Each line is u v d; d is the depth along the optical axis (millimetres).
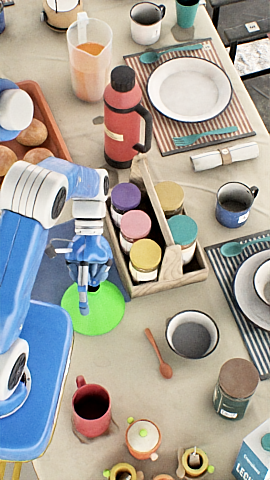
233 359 1821
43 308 1757
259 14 2952
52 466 1852
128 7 2570
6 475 2286
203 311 2050
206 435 1893
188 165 2273
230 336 2018
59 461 1858
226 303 2063
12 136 1154
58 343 1718
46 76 2424
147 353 1991
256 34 2640
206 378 1963
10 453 1616
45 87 2403
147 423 1825
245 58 3452
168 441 1885
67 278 2088
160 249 2005
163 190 2076
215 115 2331
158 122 2342
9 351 1526
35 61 2453
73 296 2009
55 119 2346
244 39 2895
